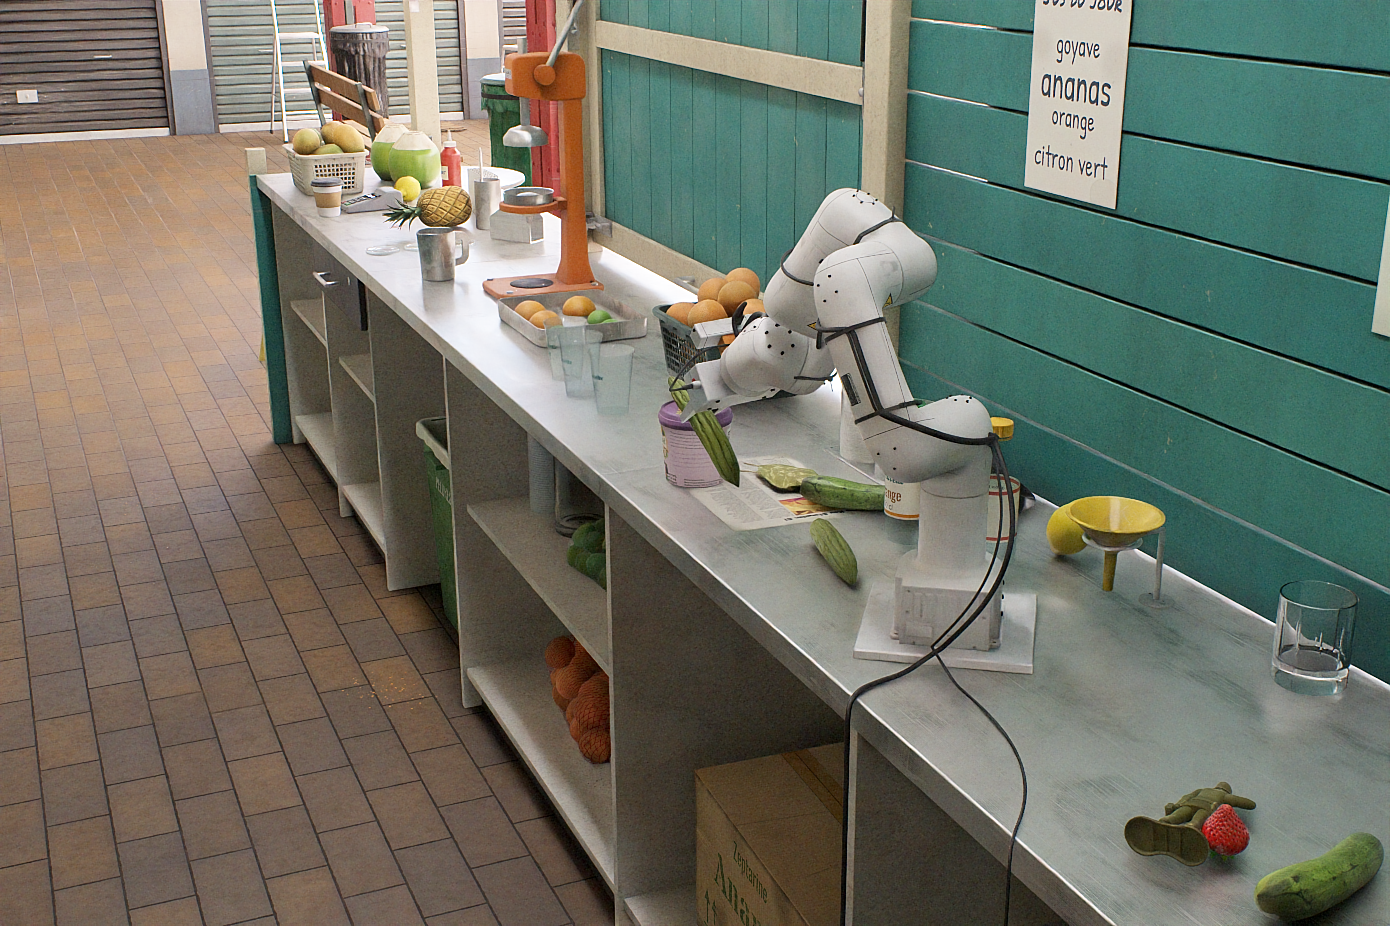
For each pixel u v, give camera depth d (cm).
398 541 446.1
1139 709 182.7
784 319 203.8
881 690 187.4
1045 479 243.7
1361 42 178.3
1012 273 244.3
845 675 191.1
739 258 340.5
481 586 376.3
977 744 175.4
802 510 242.3
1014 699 185.1
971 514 193.7
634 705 281.9
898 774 199.7
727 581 217.6
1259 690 186.9
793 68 303.8
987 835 162.6
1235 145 197.6
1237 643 198.6
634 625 277.2
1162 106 208.7
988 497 195.9
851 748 197.4
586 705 337.6
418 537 448.0
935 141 259.2
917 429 183.0
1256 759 172.1
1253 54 193.2
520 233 432.1
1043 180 233.7
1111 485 229.1
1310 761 171.7
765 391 215.9
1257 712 181.9
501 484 370.7
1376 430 183.3
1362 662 190.1
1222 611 207.4
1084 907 148.6
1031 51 232.7
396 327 428.3
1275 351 197.9
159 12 1288.9
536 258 413.9
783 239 320.3
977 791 166.2
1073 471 237.0
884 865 203.1
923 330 270.3
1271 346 196.6
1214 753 173.3
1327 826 159.8
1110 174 219.7
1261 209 195.1
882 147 267.7
